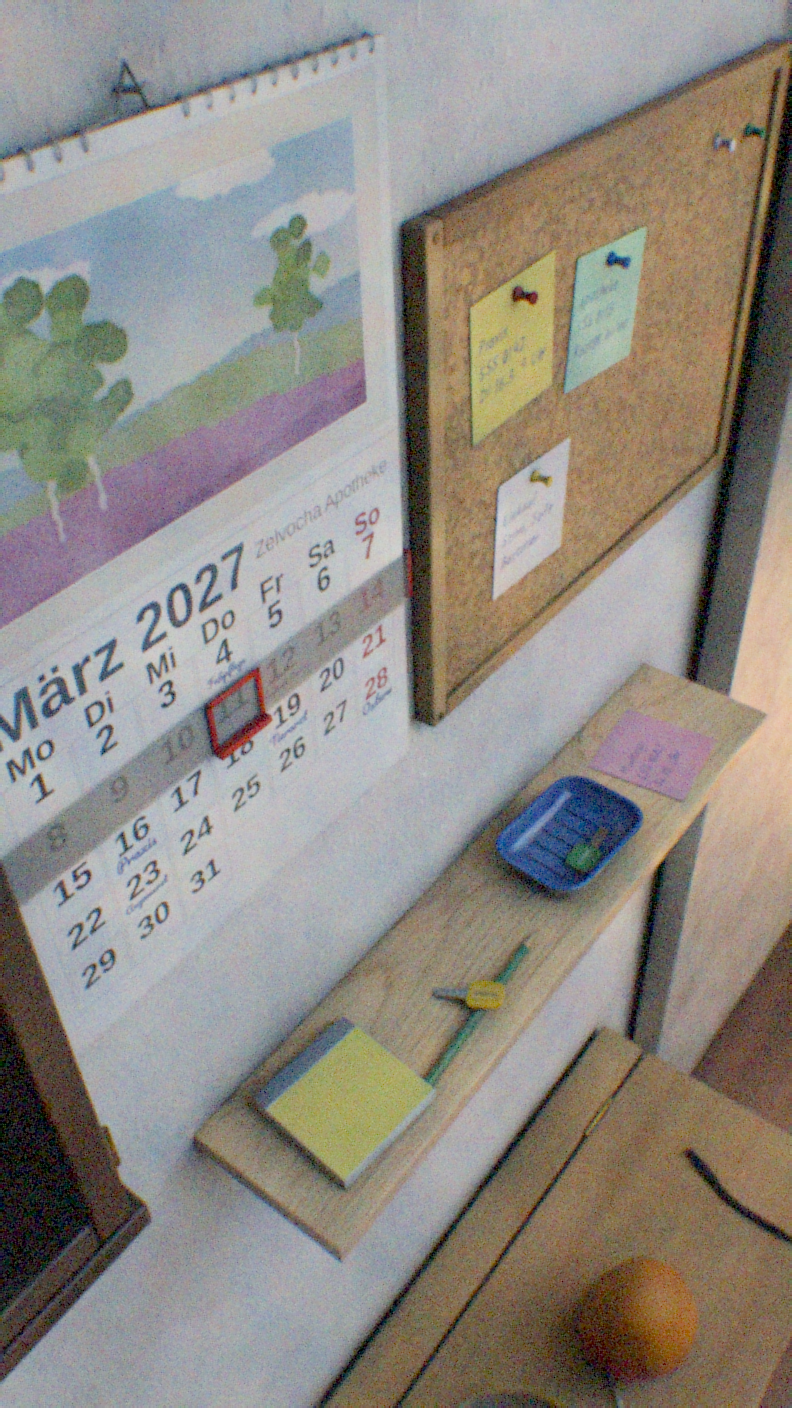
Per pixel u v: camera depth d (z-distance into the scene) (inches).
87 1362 31.95
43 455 18.55
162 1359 35.65
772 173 37.54
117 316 18.64
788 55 33.48
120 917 24.82
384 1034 33.82
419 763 33.87
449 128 23.89
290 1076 32.35
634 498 37.63
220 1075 31.65
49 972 23.65
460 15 22.83
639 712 43.69
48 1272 21.13
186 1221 33.38
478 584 31.47
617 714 43.65
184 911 26.64
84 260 17.75
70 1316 30.27
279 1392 45.09
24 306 17.23
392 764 31.87
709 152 32.43
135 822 23.98
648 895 60.31
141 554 21.13
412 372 25.75
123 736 22.66
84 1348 31.52
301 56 20.03
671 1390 48.87
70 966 24.12
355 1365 50.01
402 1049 33.43
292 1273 41.39
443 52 22.85
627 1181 55.60
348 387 24.01
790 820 72.39
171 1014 28.51
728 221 35.16
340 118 20.87
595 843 38.56
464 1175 53.53
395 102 22.32
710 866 59.68
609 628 41.59
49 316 17.64
